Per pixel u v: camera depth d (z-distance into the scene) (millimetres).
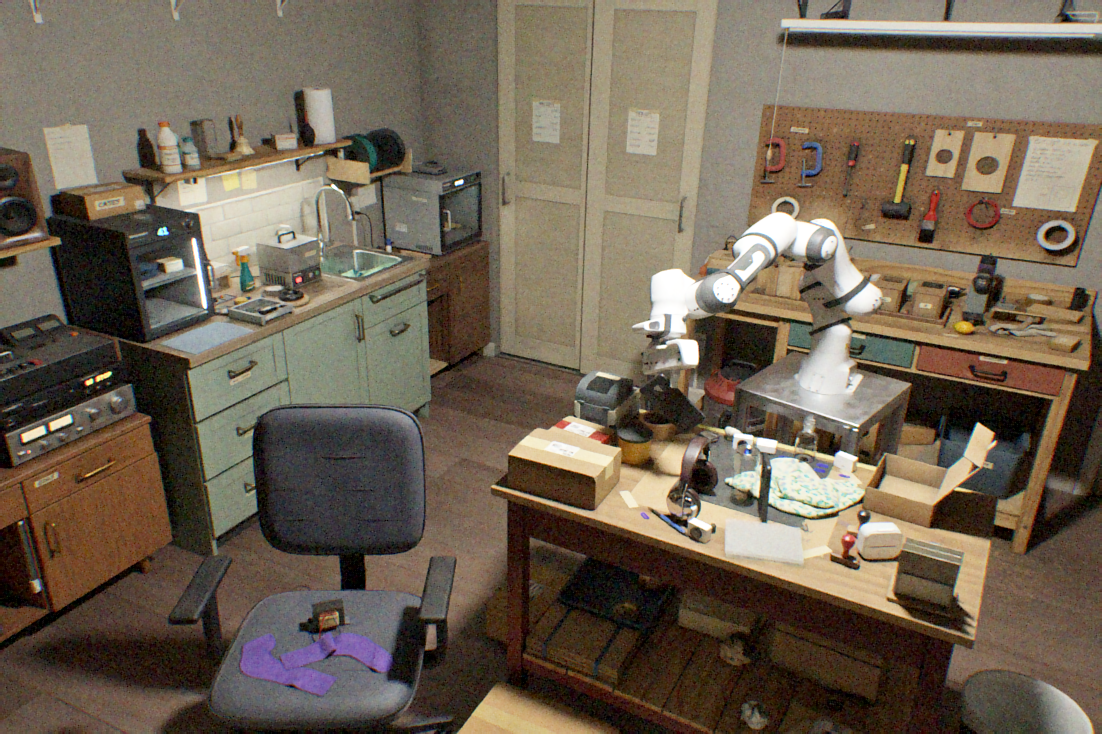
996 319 3397
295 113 3900
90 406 2852
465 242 4598
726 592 2099
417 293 4012
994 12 3353
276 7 3691
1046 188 3461
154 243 2968
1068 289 3553
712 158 4032
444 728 2541
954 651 2952
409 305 3970
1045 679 2858
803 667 2424
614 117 4205
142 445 3008
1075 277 3554
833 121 3715
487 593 3147
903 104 3598
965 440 3745
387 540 2415
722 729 2271
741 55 3812
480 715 2367
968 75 3462
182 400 3038
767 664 2480
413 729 2489
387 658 2224
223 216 3673
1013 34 3035
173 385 3030
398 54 4410
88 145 3111
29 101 2914
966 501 2265
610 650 2444
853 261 3885
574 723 2349
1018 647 2982
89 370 2838
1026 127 3417
